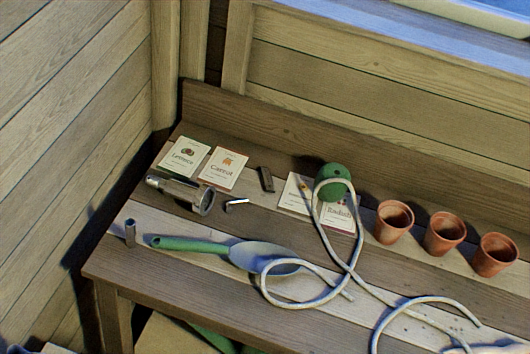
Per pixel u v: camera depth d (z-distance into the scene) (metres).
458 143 1.253
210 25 1.247
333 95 1.271
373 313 1.088
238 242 1.158
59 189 1.023
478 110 1.178
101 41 0.992
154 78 1.280
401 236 1.227
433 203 1.306
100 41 0.988
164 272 1.087
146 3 1.124
